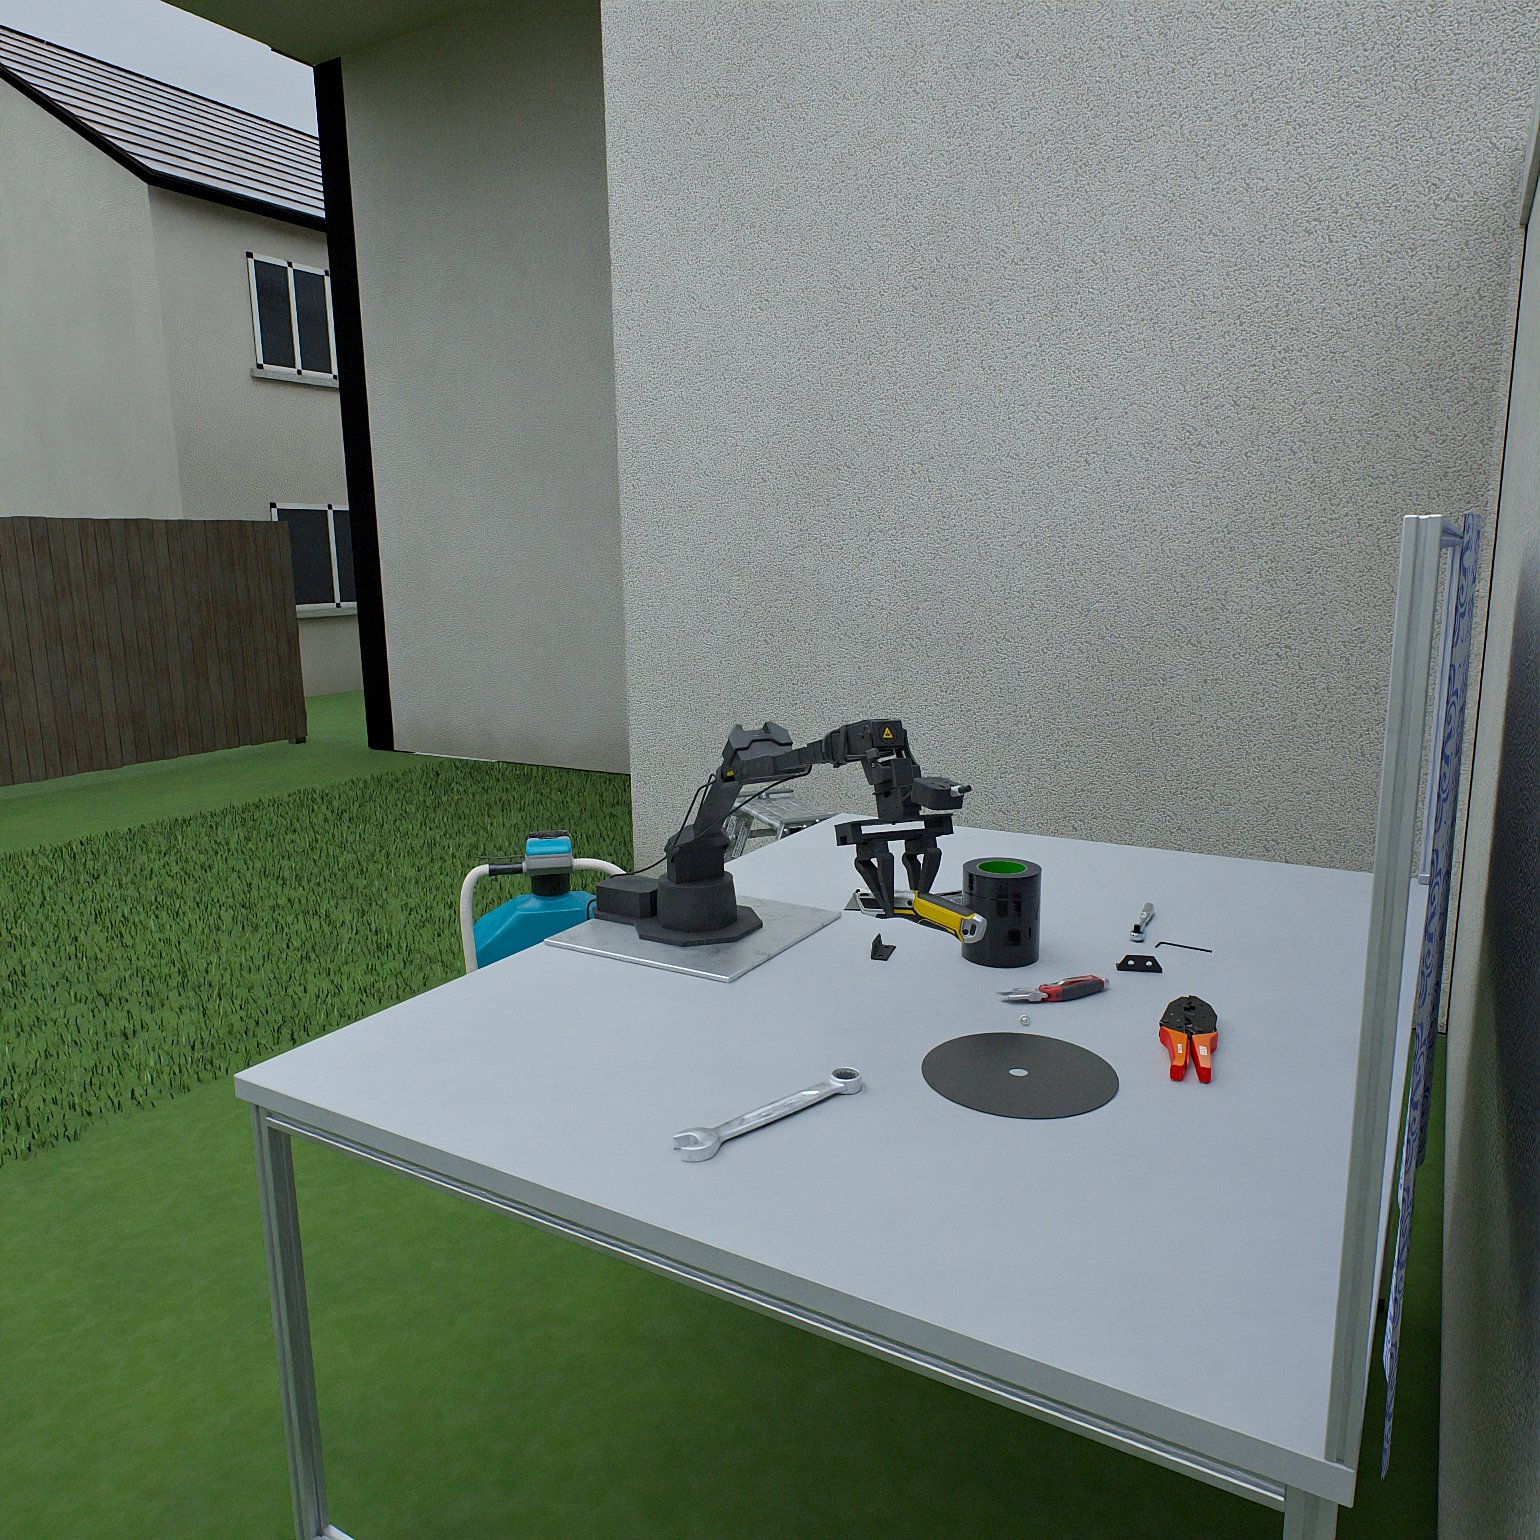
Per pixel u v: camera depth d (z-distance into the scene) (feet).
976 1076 4.462
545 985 5.502
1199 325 11.624
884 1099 4.301
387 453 28.145
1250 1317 3.053
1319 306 11.062
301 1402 4.855
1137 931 5.963
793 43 13.298
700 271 14.415
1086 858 7.590
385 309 27.380
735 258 14.138
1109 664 12.652
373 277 27.403
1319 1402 2.747
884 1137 4.022
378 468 28.388
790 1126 4.110
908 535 13.595
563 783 24.613
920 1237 3.433
